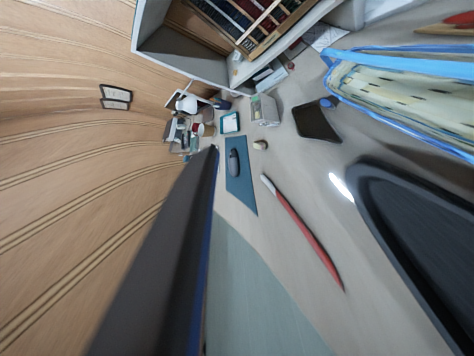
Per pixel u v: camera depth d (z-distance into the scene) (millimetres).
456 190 188
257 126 446
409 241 152
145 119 1247
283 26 310
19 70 585
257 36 359
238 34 380
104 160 924
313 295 240
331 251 228
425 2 261
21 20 415
